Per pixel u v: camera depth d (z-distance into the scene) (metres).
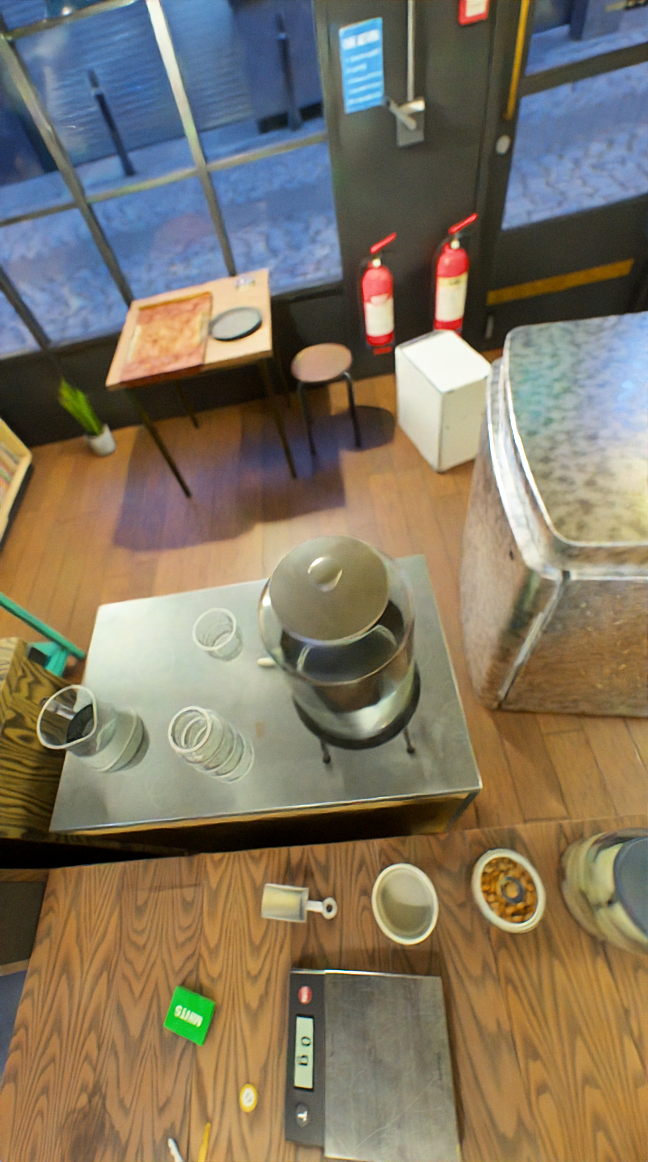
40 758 0.915
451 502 2.155
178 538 2.352
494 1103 0.555
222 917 0.706
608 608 0.965
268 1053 0.614
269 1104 0.589
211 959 0.680
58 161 1.887
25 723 0.891
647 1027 0.566
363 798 0.726
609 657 1.154
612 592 0.914
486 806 1.455
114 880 0.762
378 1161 0.528
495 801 1.458
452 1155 0.520
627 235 2.270
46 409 2.833
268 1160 0.564
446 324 2.385
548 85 1.823
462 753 0.735
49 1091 0.635
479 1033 0.588
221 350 1.853
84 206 2.010
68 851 1.092
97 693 0.919
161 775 0.805
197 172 1.953
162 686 0.901
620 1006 0.579
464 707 1.636
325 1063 0.578
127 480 2.687
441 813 0.946
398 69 1.743
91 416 2.724
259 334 1.867
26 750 0.883
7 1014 1.392
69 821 0.790
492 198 2.106
